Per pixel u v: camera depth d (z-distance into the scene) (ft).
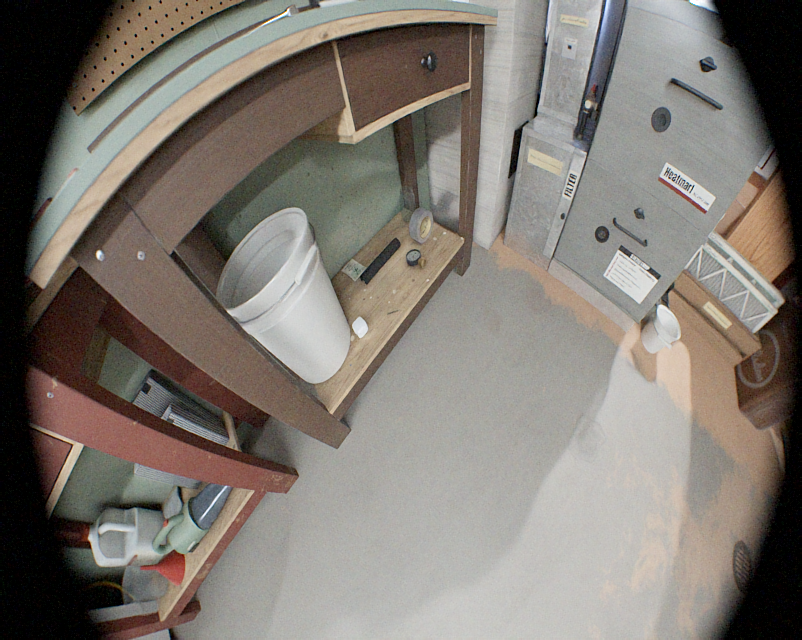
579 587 1.385
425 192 3.821
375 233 3.300
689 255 1.316
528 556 1.671
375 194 2.946
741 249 1.374
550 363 2.582
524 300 3.095
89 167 0.212
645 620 0.966
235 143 0.636
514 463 2.137
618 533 1.494
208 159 0.576
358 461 2.400
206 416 1.834
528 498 1.938
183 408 1.575
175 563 1.230
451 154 3.029
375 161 2.673
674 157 1.076
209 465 1.230
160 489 1.588
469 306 3.186
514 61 1.710
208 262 1.443
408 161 2.930
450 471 2.223
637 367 2.262
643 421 1.931
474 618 1.492
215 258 1.487
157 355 1.259
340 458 2.437
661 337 1.990
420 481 2.219
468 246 3.157
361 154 2.456
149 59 0.550
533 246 3.236
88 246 0.293
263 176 1.676
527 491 1.973
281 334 1.497
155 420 0.838
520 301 3.098
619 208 1.816
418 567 1.808
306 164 1.978
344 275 2.918
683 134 0.915
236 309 1.165
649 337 2.242
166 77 0.667
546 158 2.286
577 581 1.419
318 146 1.985
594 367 2.424
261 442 2.620
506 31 1.486
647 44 0.791
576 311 2.863
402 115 1.256
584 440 2.060
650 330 2.214
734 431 1.312
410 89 1.188
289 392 1.496
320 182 2.210
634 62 0.957
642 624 0.961
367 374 2.343
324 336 1.868
